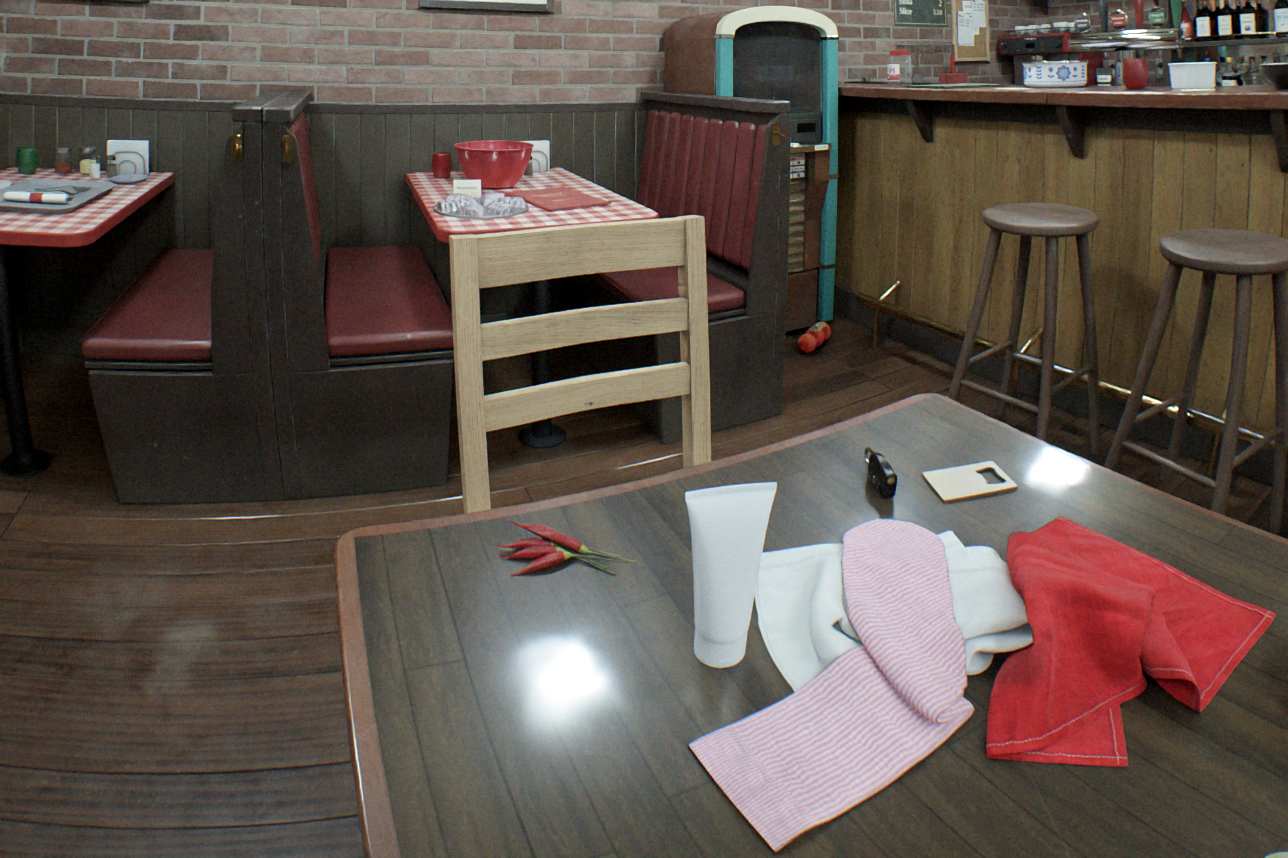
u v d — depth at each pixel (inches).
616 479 65.10
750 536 15.02
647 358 78.90
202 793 22.66
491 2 108.34
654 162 110.24
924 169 98.63
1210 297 49.01
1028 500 20.04
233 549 47.57
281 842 20.66
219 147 91.87
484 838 8.69
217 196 91.00
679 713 12.59
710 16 109.81
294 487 57.19
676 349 74.17
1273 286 42.50
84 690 27.71
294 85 96.98
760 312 78.75
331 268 84.69
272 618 39.95
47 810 17.57
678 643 15.26
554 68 112.52
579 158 112.52
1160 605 12.92
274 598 42.32
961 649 13.10
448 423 63.86
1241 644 10.24
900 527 19.66
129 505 50.36
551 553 19.11
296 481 57.37
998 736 9.97
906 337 97.56
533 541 19.76
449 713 12.39
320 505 56.64
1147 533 16.37
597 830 9.04
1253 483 45.21
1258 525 39.16
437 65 105.31
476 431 33.64
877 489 22.23
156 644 34.16
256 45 95.43
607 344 90.94
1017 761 9.30
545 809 9.60
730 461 25.63
